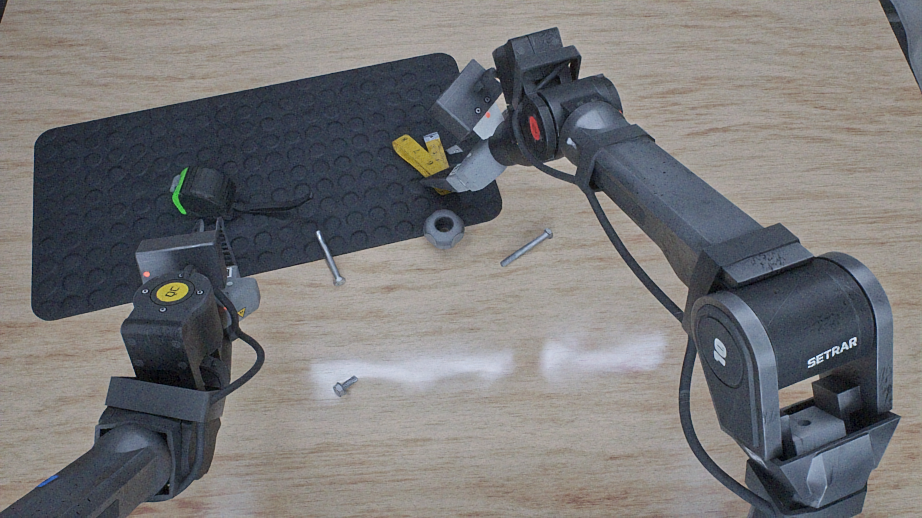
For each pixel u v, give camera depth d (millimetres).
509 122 659
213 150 882
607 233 479
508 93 634
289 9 997
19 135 894
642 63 960
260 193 854
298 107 914
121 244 821
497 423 736
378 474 711
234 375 756
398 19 991
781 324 337
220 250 601
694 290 390
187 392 490
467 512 696
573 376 760
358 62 955
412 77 939
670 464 719
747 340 334
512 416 740
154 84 934
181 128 897
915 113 928
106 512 394
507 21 992
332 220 839
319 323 784
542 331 783
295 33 977
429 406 743
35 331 775
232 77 940
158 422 477
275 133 895
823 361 344
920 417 744
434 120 907
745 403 351
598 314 793
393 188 860
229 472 710
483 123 684
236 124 901
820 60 968
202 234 595
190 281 536
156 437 468
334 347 772
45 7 995
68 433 725
